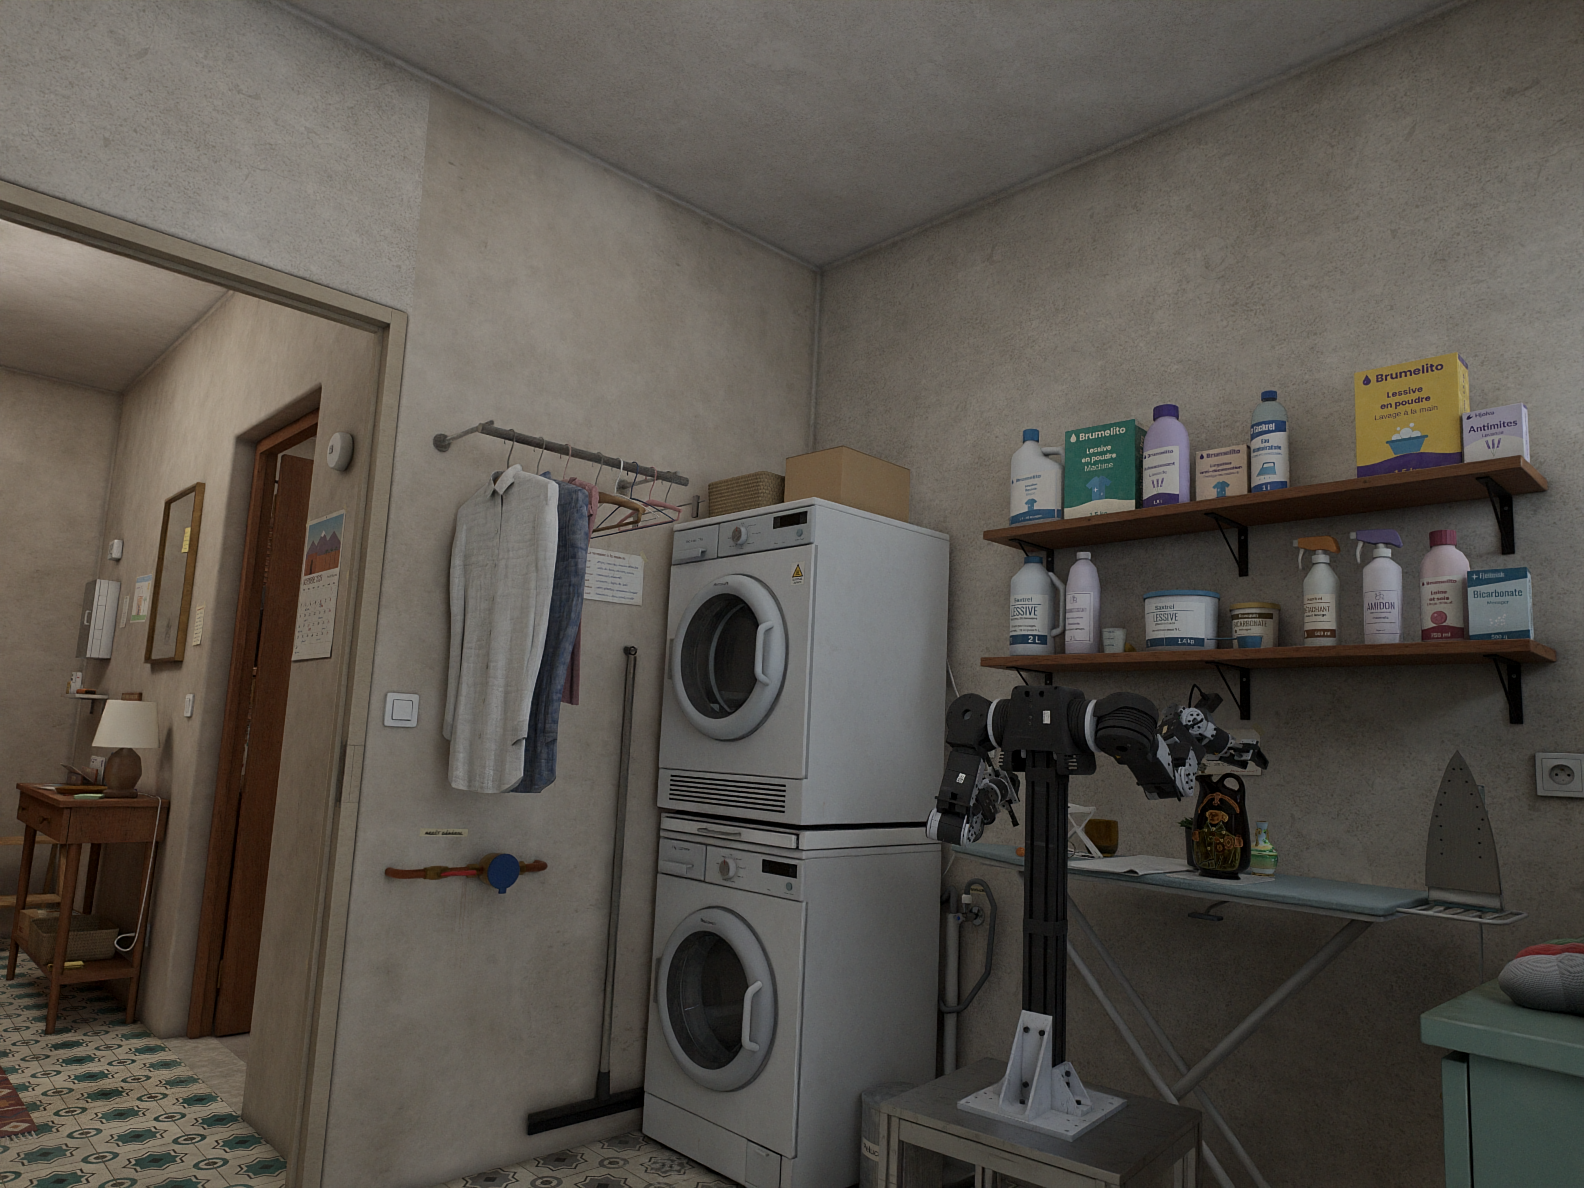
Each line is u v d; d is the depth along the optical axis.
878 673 2.779
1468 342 2.167
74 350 4.856
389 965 2.473
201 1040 3.554
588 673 2.912
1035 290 2.991
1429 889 1.900
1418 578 2.180
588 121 2.854
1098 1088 2.003
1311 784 2.281
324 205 2.481
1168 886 2.064
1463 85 2.237
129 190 2.196
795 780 2.575
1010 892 2.800
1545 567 2.021
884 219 3.309
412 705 2.544
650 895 3.011
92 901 4.439
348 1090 2.389
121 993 3.982
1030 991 1.906
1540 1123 0.847
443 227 2.692
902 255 3.397
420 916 2.533
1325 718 2.278
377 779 2.481
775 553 2.733
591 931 2.865
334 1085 2.370
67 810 3.607
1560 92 2.104
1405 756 2.156
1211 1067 2.145
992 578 2.973
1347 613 2.272
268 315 3.691
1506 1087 0.867
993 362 3.069
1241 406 2.504
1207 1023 2.379
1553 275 2.073
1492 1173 0.866
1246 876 2.148
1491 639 1.930
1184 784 1.965
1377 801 2.183
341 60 2.532
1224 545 2.491
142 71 2.228
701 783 2.837
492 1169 2.620
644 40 2.512
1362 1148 2.123
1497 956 1.999
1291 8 2.307
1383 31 2.364
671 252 3.220
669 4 2.385
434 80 2.696
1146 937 2.509
